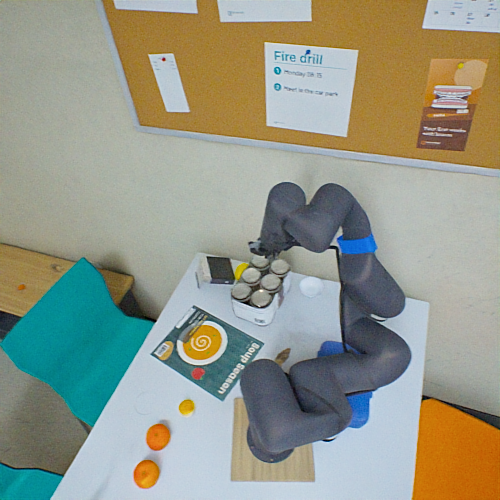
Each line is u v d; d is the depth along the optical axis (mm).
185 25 929
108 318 1585
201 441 1052
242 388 823
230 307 1331
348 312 985
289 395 786
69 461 1753
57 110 1282
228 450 1031
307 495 948
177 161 1256
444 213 1056
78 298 1451
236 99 1018
